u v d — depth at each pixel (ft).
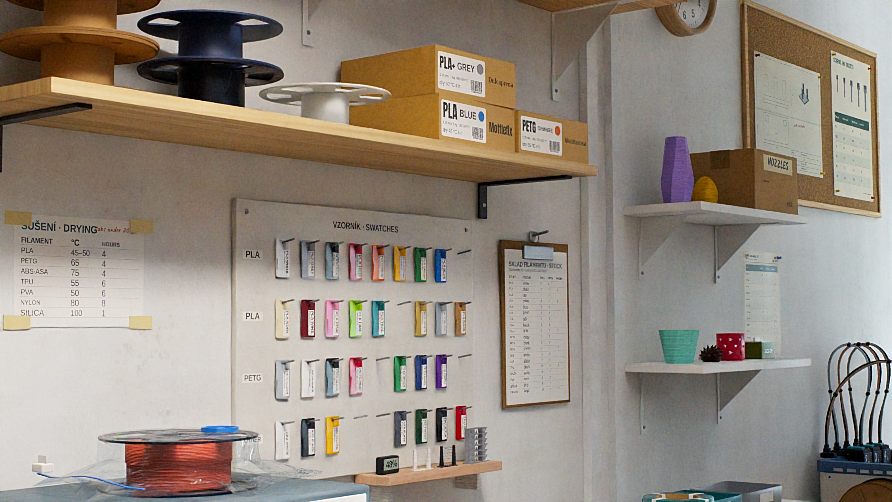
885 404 13.280
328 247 7.030
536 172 7.619
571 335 8.902
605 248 9.276
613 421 9.188
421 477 7.246
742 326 10.870
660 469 9.751
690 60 10.355
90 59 5.312
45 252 5.734
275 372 6.720
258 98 6.760
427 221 7.705
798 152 11.795
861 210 12.855
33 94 4.967
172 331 6.269
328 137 6.148
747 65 11.032
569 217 8.939
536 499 8.516
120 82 6.088
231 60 5.699
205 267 6.443
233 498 5.135
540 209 8.677
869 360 11.865
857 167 12.858
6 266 5.587
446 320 7.777
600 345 9.178
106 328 5.975
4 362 5.561
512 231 8.425
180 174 6.344
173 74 5.974
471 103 6.927
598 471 8.965
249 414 6.571
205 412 6.407
